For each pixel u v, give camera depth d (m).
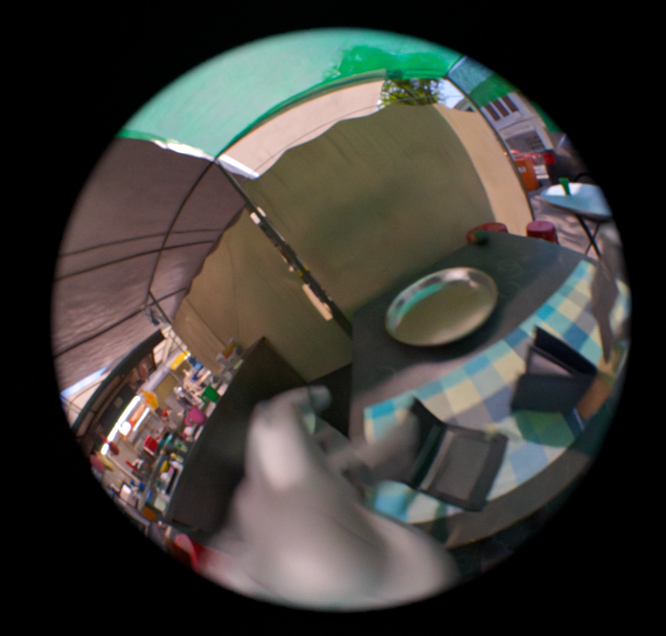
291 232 1.118
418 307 0.452
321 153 0.827
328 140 0.768
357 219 1.064
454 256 0.536
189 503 0.252
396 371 0.336
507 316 0.229
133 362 0.956
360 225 1.082
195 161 0.659
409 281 0.621
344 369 1.708
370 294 1.321
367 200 0.999
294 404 0.113
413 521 0.096
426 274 0.575
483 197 0.839
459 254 0.522
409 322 0.429
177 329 1.569
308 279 1.302
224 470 0.560
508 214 0.845
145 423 3.299
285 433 0.073
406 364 0.333
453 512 0.079
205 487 0.397
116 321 0.951
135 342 1.679
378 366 0.383
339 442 0.846
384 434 0.095
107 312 0.702
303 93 0.451
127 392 0.971
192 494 0.307
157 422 3.939
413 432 0.104
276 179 0.919
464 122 0.490
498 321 0.240
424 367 0.296
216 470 0.522
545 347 0.100
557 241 0.491
